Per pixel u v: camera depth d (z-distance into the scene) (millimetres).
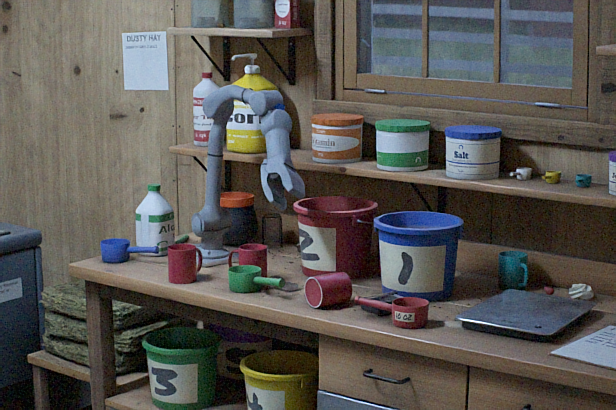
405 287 3125
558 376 2593
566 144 3178
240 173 3928
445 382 2816
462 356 2742
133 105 4186
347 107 3601
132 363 3939
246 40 3826
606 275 3158
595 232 3182
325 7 3596
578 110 3158
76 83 4354
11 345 4153
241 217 3729
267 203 3877
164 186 4152
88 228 4432
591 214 3182
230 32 3601
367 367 2953
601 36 3064
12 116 4616
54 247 4573
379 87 3543
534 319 2856
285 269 3481
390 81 3516
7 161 4677
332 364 3019
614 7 3027
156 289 3328
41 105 4496
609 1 3033
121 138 4249
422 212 3287
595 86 3116
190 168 4063
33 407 4328
